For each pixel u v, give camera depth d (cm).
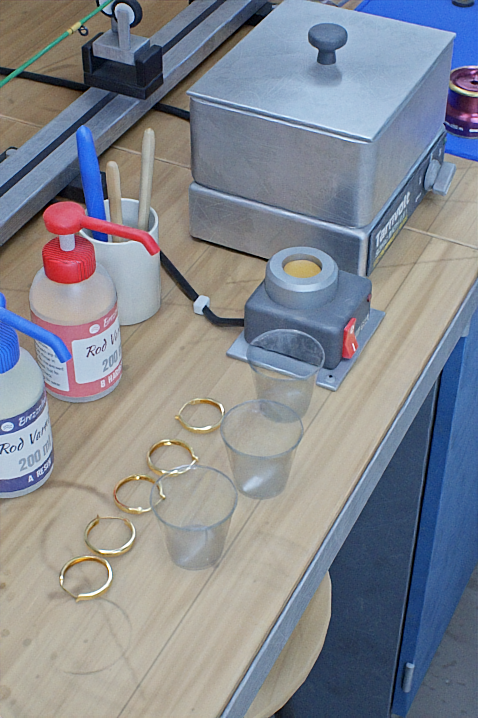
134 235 72.8
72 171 96.8
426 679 170.7
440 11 122.5
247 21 120.3
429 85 89.5
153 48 102.4
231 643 66.8
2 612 68.3
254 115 84.3
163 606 68.6
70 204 74.5
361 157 82.5
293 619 70.9
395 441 81.6
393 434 80.4
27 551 71.5
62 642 66.8
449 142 104.2
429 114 91.9
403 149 88.3
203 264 91.9
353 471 76.3
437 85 91.5
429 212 97.0
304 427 79.2
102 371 79.4
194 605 68.7
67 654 66.2
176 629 67.5
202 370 83.2
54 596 69.1
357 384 82.2
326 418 79.8
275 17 94.3
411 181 91.9
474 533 161.6
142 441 78.2
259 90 85.9
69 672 65.4
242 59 89.3
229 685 64.8
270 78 87.2
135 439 78.3
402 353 84.5
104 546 71.8
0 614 68.2
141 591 69.4
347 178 83.9
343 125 82.5
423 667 156.1
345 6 123.9
